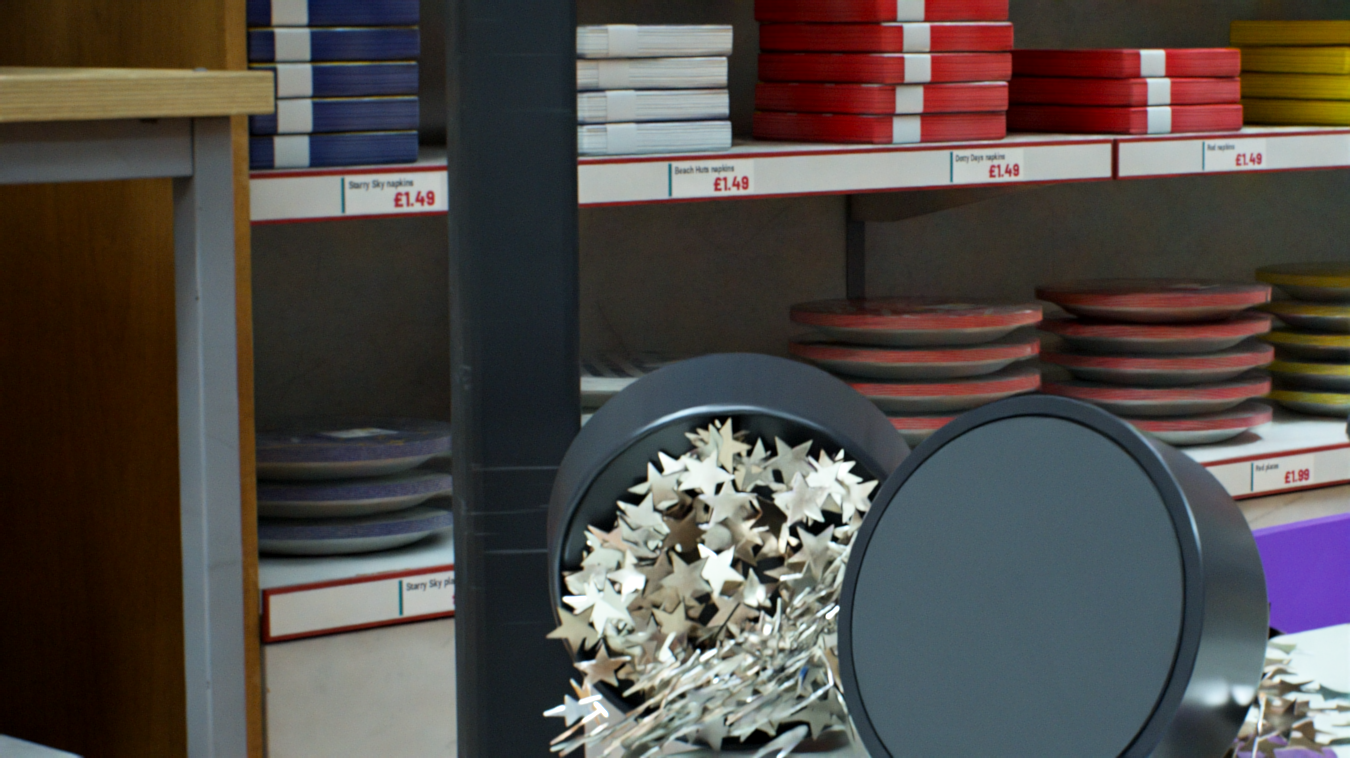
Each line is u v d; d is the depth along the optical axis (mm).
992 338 3261
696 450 762
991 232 3721
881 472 767
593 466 765
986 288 3723
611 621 777
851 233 3579
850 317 3203
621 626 780
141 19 2647
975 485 703
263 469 2764
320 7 2731
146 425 2689
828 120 3201
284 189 2689
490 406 1132
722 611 777
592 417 790
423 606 2735
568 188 1130
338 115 2750
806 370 785
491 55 1119
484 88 1119
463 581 1143
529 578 1141
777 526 769
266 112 2368
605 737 727
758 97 3267
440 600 2746
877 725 707
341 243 3150
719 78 3023
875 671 709
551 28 1122
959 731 695
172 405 2662
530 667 1145
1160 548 676
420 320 3218
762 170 3025
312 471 2762
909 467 714
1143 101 3396
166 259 2651
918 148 3152
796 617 768
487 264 1126
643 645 777
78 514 2769
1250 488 3410
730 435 762
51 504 2796
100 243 2713
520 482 1137
